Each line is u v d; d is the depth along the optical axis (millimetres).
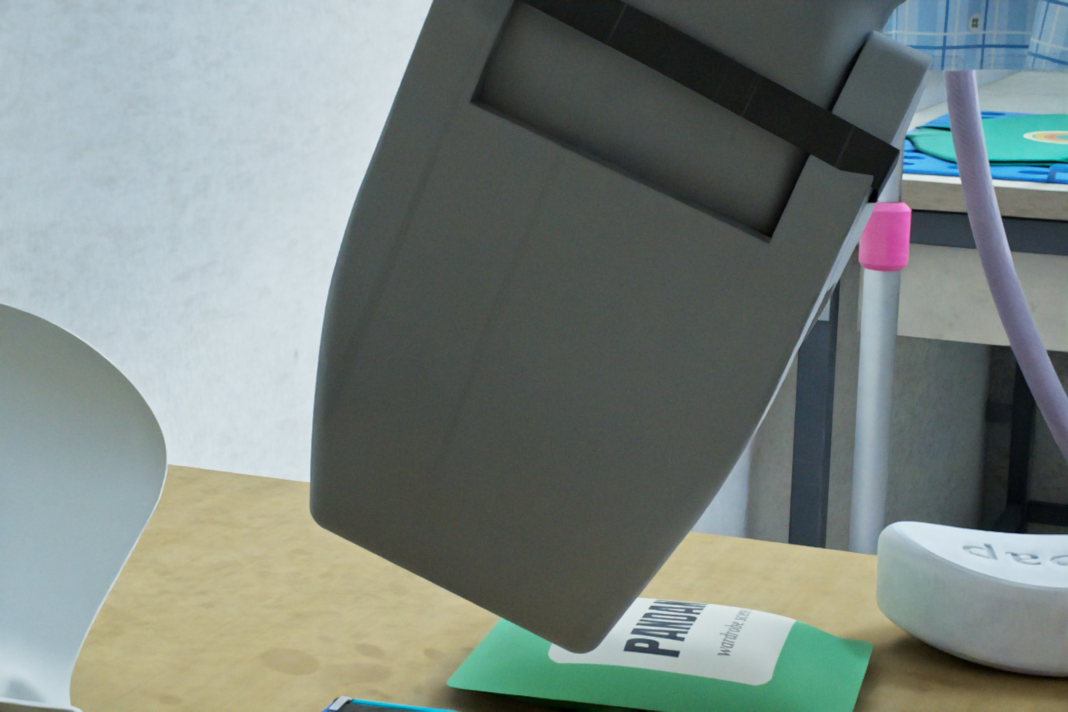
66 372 574
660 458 399
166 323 1080
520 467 407
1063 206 1948
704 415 396
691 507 400
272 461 1198
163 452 575
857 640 607
